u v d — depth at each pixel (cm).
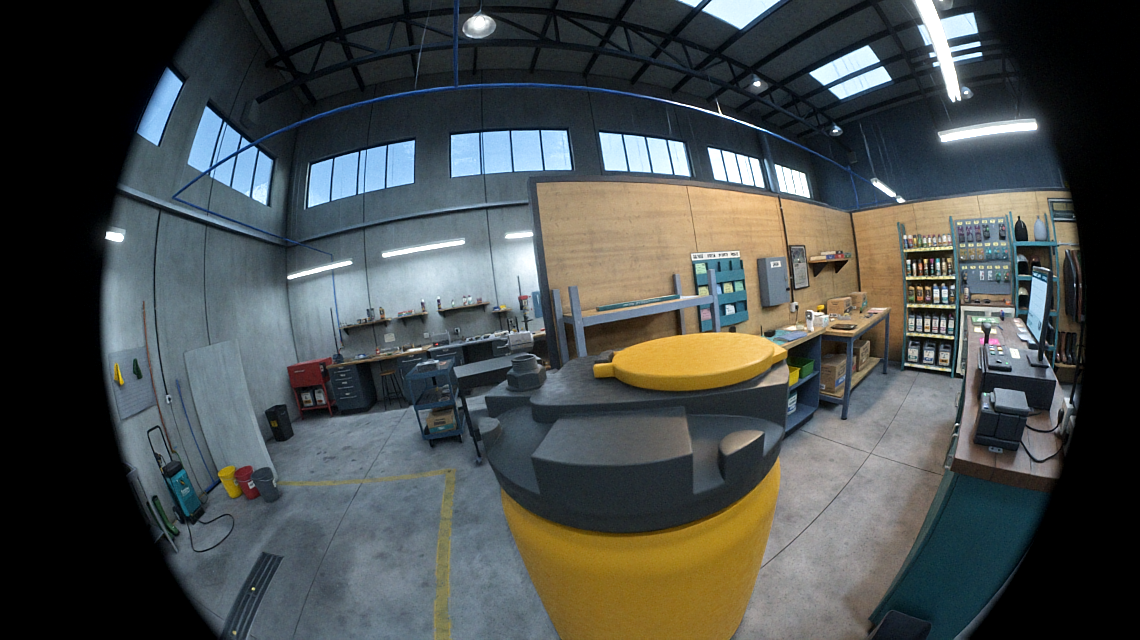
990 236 114.4
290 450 240.4
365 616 70.4
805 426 223.2
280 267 362.7
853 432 185.0
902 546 64.2
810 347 233.1
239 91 127.8
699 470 50.8
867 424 186.1
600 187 184.6
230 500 98.9
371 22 240.0
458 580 115.8
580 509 49.9
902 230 245.4
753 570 60.7
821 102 636.0
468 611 94.5
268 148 268.0
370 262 458.3
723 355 76.2
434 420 289.4
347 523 144.8
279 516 119.7
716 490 48.1
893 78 370.4
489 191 533.8
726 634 61.7
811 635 50.5
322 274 419.9
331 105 381.9
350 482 202.2
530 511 58.3
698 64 556.5
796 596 75.7
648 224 197.8
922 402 170.3
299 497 156.2
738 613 62.7
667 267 204.1
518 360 96.8
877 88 443.5
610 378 88.1
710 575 50.6
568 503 50.7
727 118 222.0
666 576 48.9
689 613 51.3
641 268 196.8
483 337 488.8
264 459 160.3
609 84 611.7
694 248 212.3
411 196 479.6
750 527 54.1
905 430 150.7
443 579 114.6
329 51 256.9
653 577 49.0
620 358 91.2
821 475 154.3
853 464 149.0
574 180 178.0
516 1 325.6
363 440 299.2
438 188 497.8
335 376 383.7
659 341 107.6
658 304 156.3
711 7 356.4
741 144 772.3
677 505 47.2
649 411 66.7
